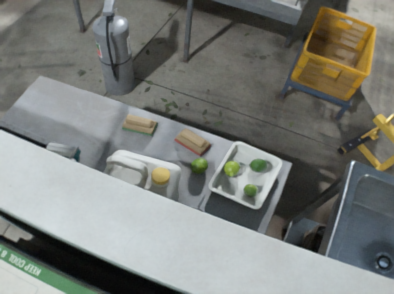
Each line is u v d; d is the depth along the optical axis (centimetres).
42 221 55.8
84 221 56.4
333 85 207.0
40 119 118.9
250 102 233.0
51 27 261.0
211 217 58.3
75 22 264.9
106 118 120.7
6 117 118.5
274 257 55.5
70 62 241.9
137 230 56.3
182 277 53.0
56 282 64.5
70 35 256.6
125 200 58.8
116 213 57.5
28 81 231.2
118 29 176.8
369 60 195.5
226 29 269.6
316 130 225.4
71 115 120.5
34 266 65.6
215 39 262.4
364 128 229.6
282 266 54.8
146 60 246.4
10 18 266.3
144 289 169.5
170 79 238.5
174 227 57.0
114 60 195.7
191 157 115.2
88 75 236.3
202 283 52.7
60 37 255.1
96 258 95.3
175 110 225.5
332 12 218.6
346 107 216.6
